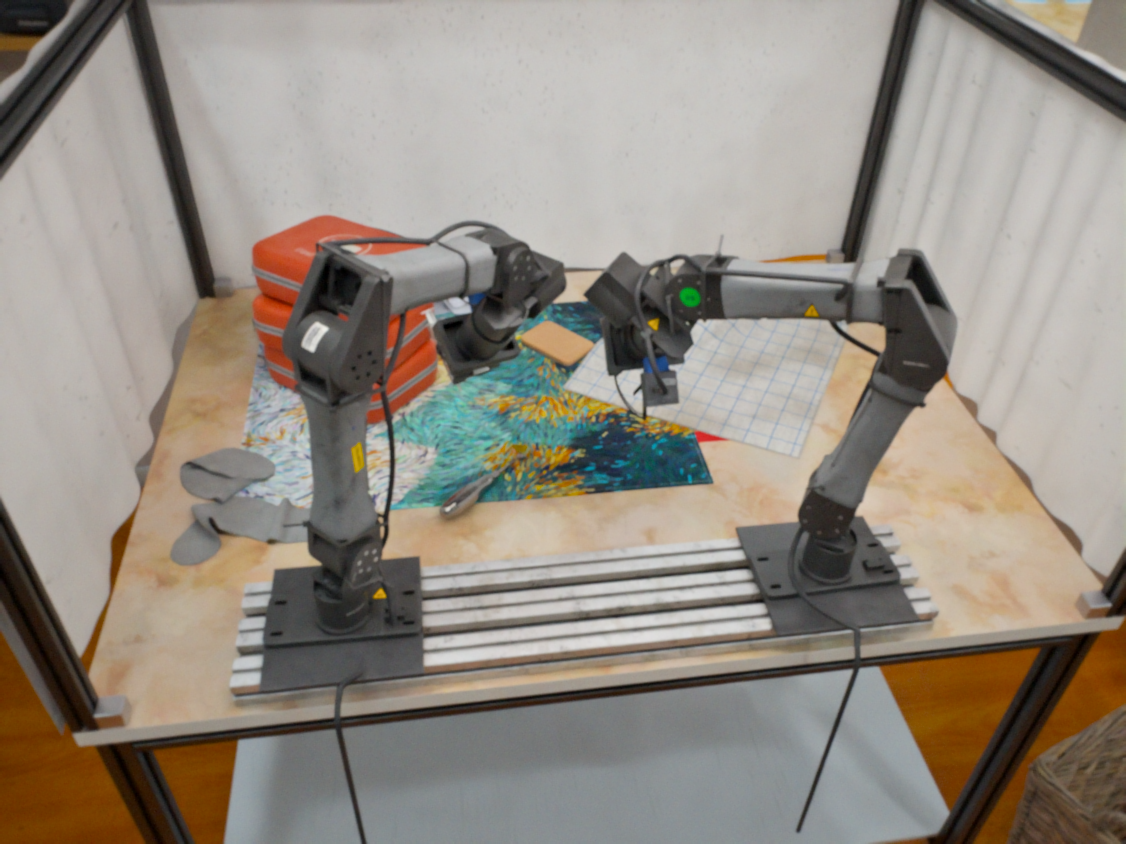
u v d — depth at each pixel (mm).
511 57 1638
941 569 1309
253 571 1265
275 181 1709
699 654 1179
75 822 1904
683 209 1874
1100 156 1264
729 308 1032
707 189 1864
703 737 1839
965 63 1544
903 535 1359
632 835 1681
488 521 1353
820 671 1242
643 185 1832
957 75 1578
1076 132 1311
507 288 1085
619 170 1806
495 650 1128
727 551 1277
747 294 1015
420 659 1108
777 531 1292
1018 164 1440
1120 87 1164
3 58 1926
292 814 1691
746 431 1530
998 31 1396
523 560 1243
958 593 1276
